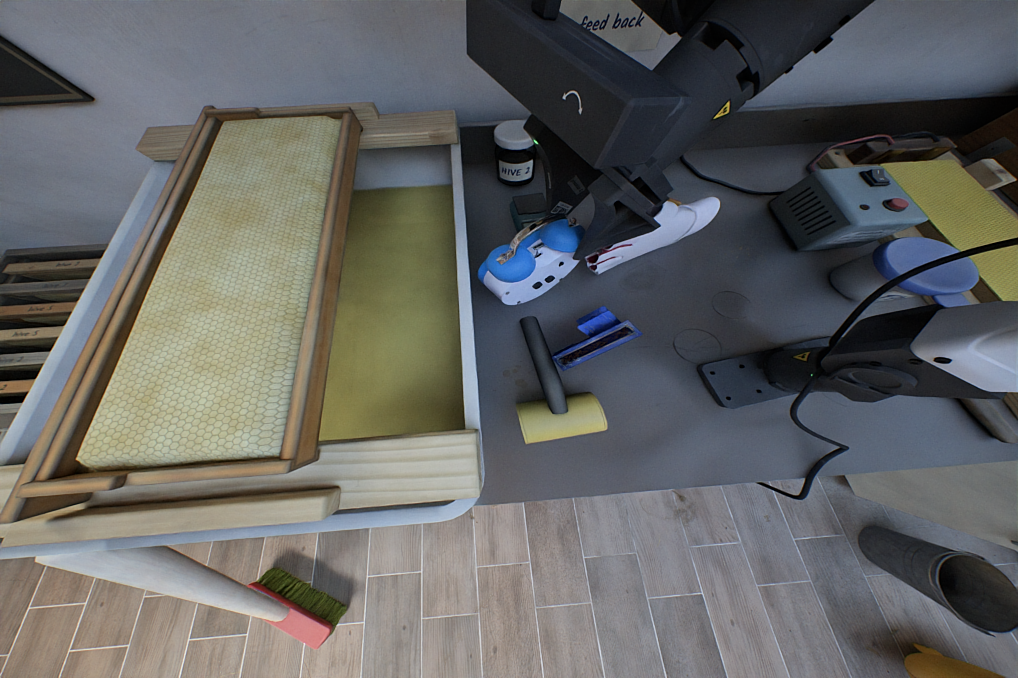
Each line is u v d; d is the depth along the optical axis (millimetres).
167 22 272
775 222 398
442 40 303
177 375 165
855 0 104
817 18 107
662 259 375
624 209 168
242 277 192
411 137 298
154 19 270
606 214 164
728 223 398
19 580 902
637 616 855
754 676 802
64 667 822
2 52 281
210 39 288
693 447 286
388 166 385
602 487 273
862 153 405
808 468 277
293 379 172
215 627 854
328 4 268
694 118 137
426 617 858
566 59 86
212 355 170
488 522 951
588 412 256
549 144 173
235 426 154
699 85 127
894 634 834
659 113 84
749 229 393
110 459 150
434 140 304
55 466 149
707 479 274
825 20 108
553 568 902
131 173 446
